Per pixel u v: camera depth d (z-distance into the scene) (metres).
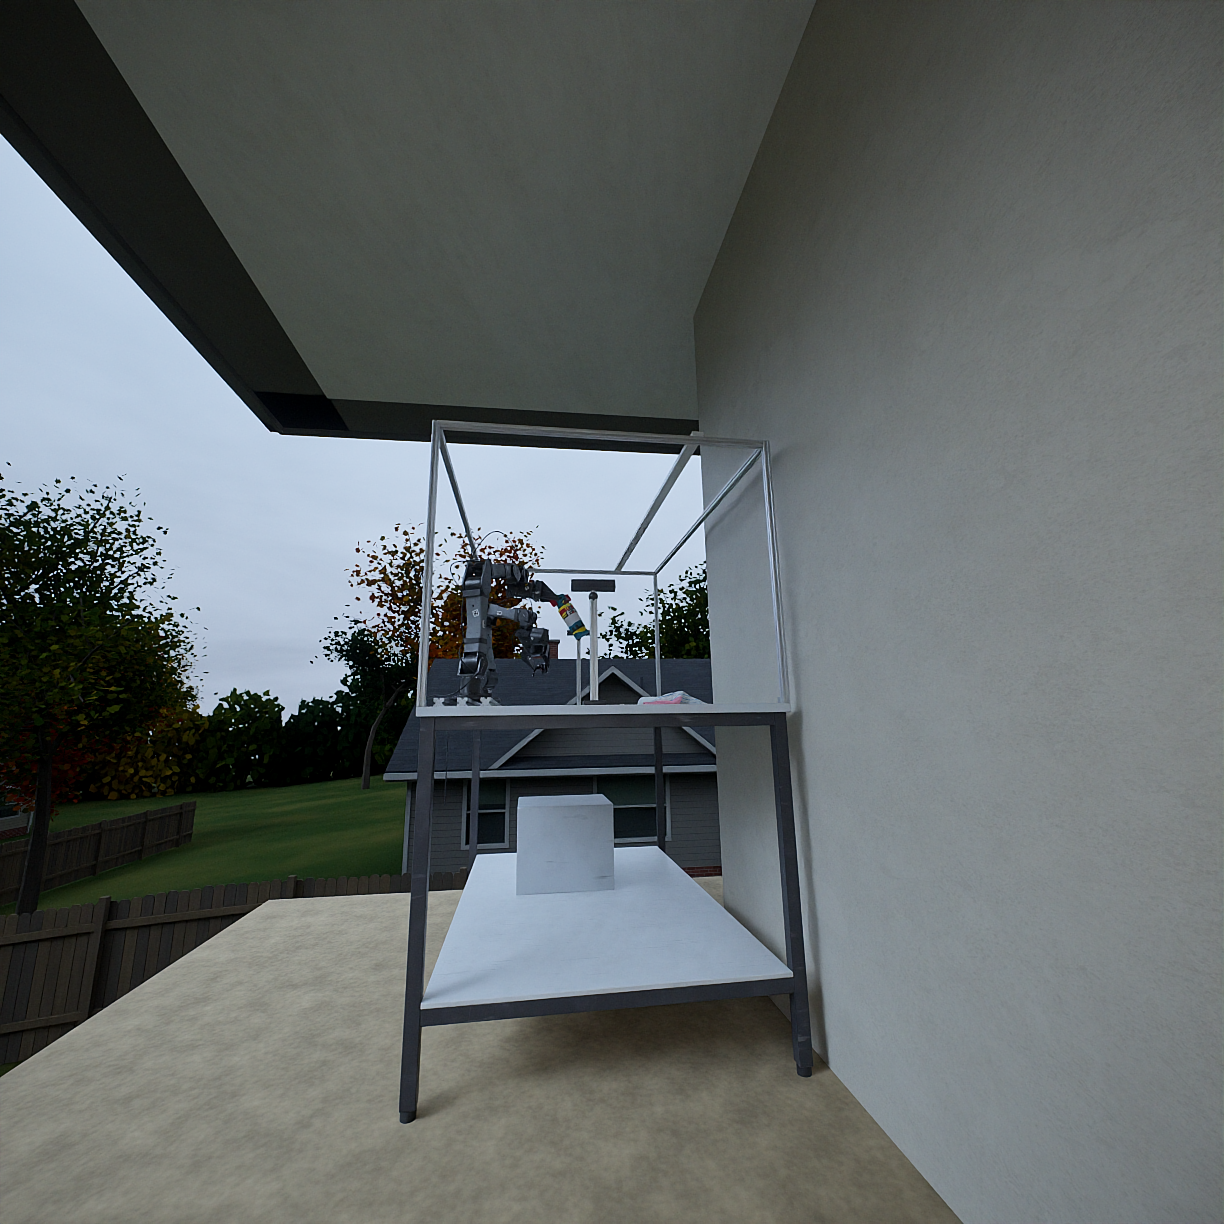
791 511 1.644
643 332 2.831
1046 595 0.818
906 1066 1.109
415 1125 1.214
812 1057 1.368
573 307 2.653
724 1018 1.633
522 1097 1.300
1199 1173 0.622
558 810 2.149
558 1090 1.323
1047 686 0.814
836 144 1.419
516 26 1.582
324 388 3.258
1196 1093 0.626
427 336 2.836
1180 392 0.650
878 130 1.243
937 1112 1.023
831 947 1.392
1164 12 0.673
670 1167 1.089
